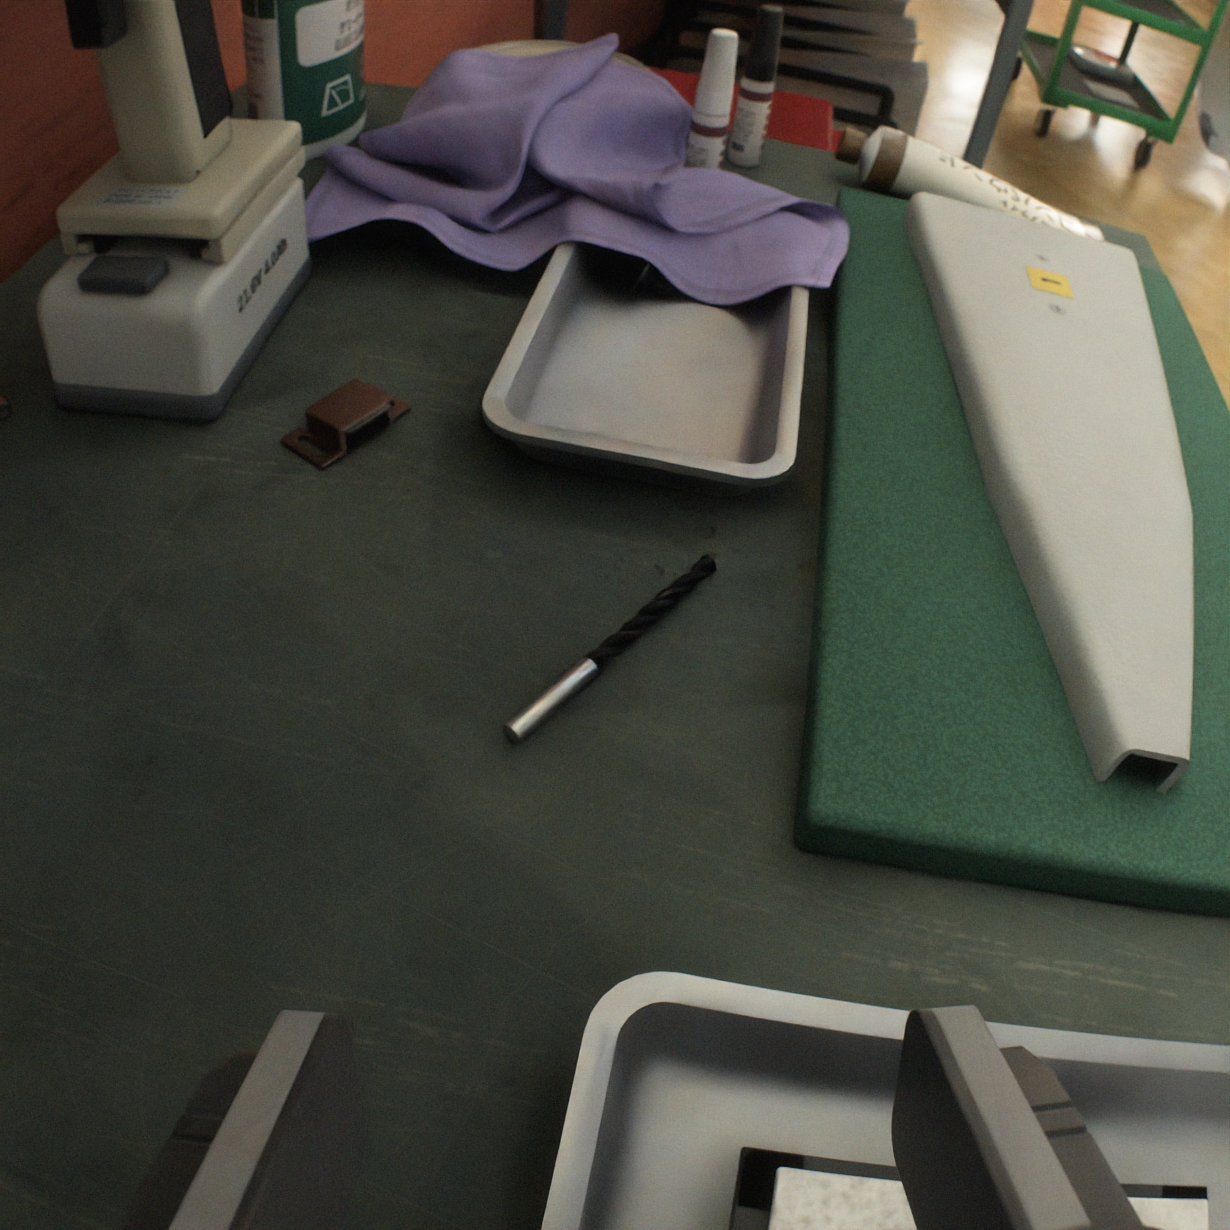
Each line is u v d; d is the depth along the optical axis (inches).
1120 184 107.64
